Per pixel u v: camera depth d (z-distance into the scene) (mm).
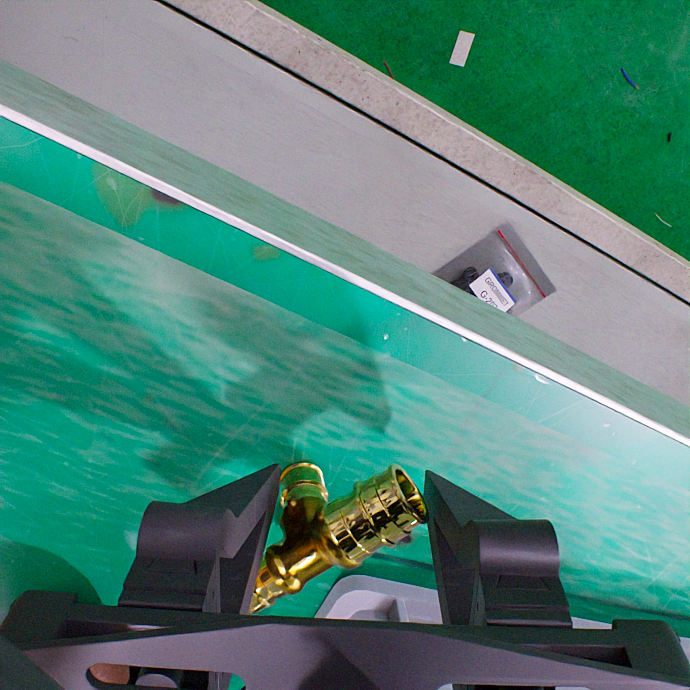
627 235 957
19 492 283
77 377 262
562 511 324
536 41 1021
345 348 270
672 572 355
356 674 169
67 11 745
